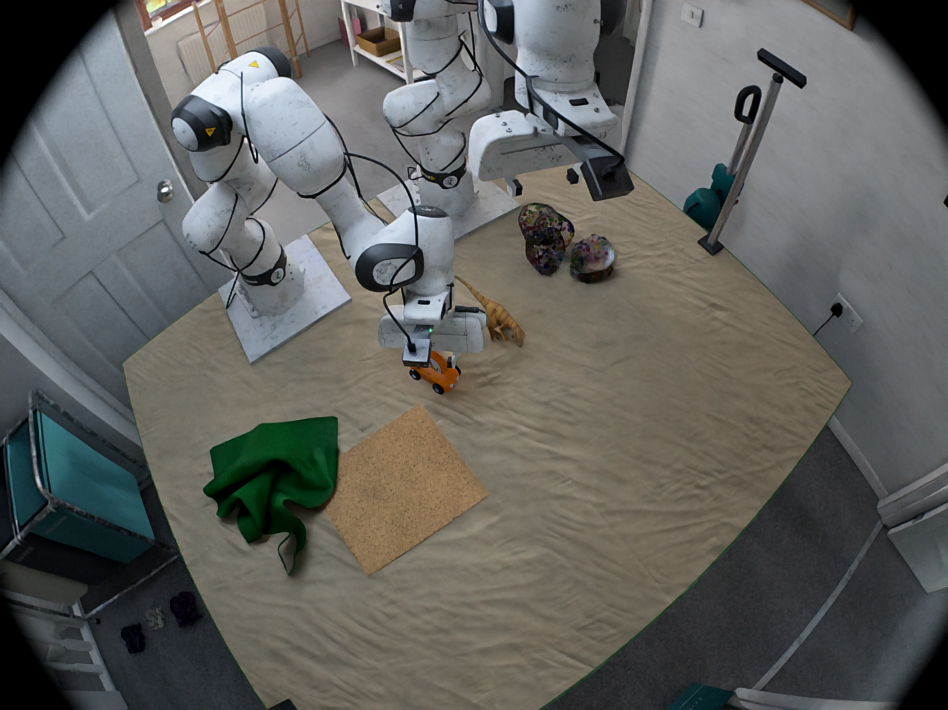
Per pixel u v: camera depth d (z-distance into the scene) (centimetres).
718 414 101.3
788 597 141.9
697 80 140.4
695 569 86.1
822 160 116.1
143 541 126.0
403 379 106.2
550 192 132.9
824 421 99.5
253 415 102.6
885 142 88.8
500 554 89.1
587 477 95.8
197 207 79.0
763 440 98.0
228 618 81.4
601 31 46.0
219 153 68.4
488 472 96.6
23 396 93.0
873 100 83.3
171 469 96.2
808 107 107.8
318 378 106.6
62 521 89.5
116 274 109.6
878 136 90.0
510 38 43.2
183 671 130.2
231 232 85.5
